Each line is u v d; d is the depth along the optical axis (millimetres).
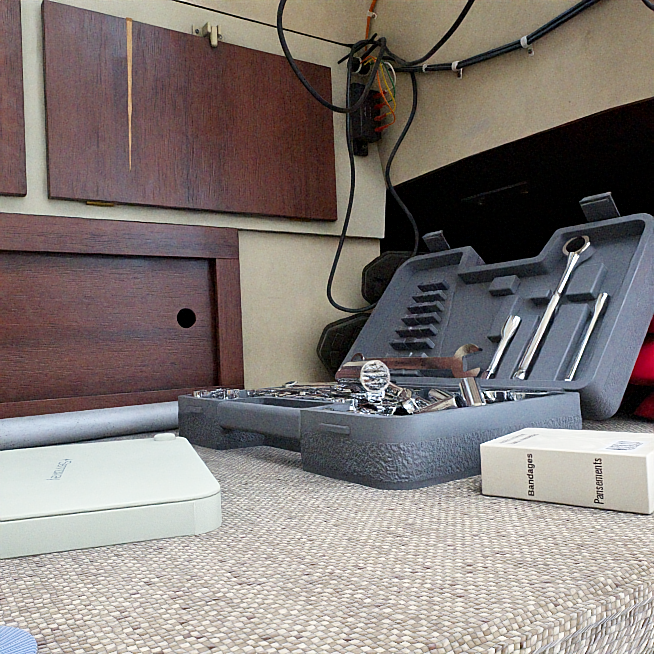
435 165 946
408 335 773
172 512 320
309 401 540
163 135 826
